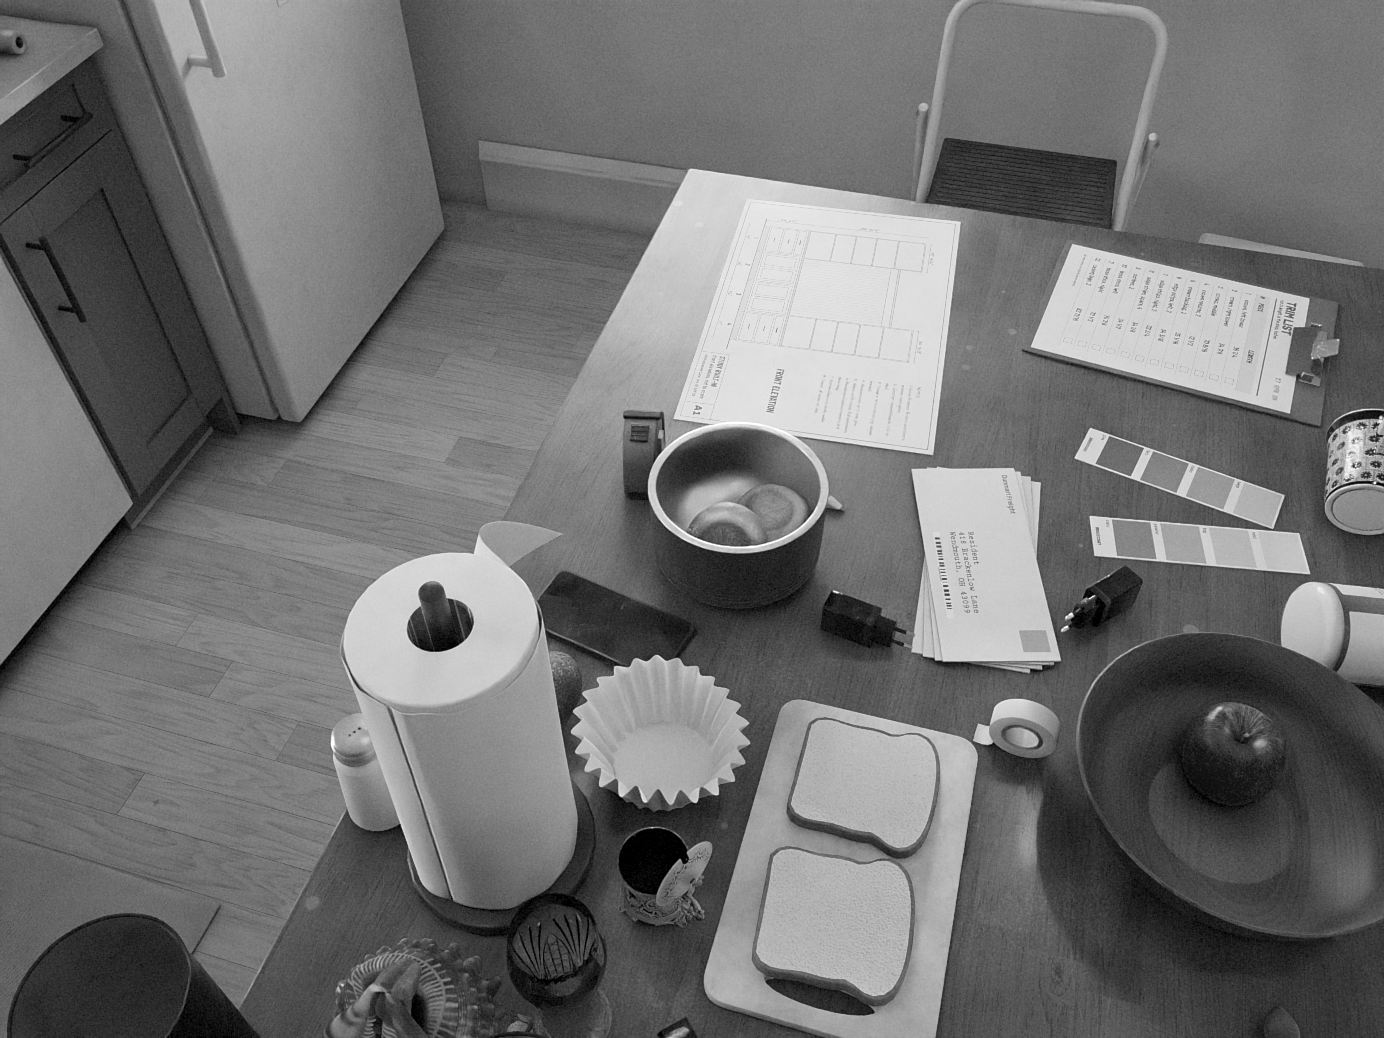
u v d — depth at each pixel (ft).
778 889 2.973
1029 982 2.885
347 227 8.515
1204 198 8.555
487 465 8.327
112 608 7.531
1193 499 3.936
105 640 7.362
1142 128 7.266
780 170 9.385
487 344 9.213
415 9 9.285
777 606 3.671
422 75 9.704
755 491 3.723
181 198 7.167
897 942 2.877
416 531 7.923
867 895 2.958
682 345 4.517
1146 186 8.615
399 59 8.746
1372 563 3.743
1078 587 3.699
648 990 2.889
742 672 3.508
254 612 7.489
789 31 8.545
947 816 3.145
